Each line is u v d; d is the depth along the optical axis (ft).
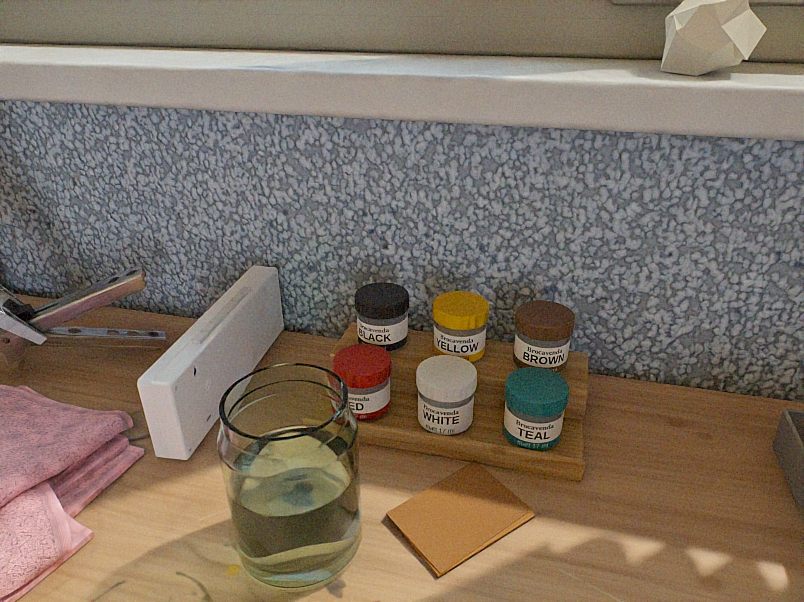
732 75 1.213
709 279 1.455
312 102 1.300
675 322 1.524
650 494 1.196
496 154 1.438
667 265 1.461
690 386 1.594
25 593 0.996
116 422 1.291
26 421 1.275
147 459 1.282
